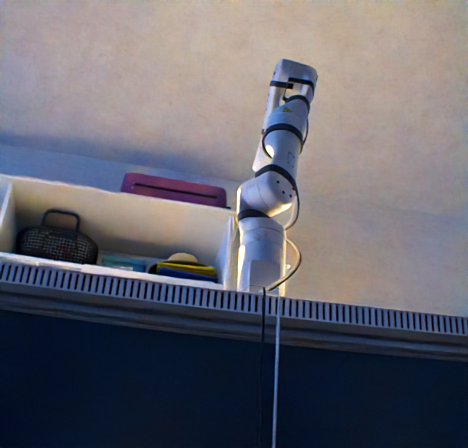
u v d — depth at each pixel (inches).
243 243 58.69
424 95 137.81
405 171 157.21
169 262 133.25
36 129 153.00
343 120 145.34
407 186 161.49
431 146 149.86
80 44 132.42
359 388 65.08
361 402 67.98
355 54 130.59
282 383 64.94
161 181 139.87
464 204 165.55
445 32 124.45
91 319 53.14
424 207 167.53
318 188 164.21
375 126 146.11
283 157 62.82
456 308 155.73
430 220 167.93
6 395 73.08
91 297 51.73
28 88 142.72
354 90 138.19
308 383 64.63
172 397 69.56
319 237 159.46
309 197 165.02
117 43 131.85
